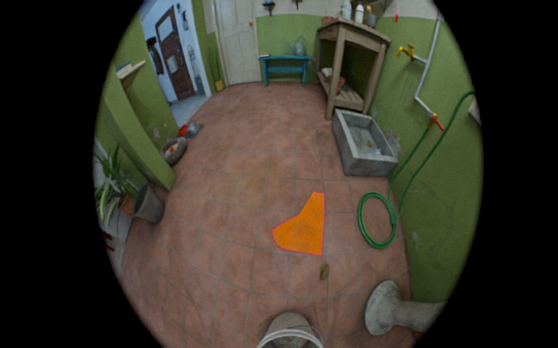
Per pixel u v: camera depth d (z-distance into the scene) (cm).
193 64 156.5
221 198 67.2
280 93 158.5
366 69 95.7
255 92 165.9
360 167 69.3
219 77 179.1
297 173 78.6
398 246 44.1
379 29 56.3
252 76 194.4
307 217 60.9
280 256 50.0
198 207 62.1
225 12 105.2
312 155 87.8
